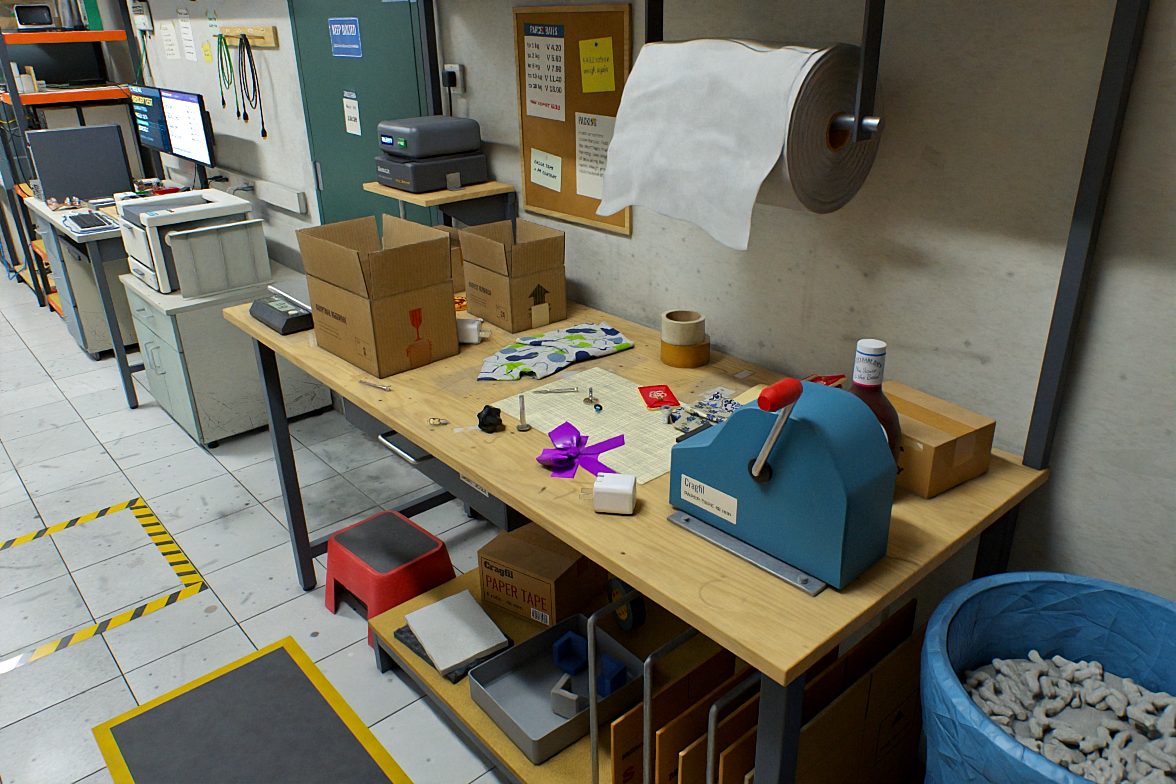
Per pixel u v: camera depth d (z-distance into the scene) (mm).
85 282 4146
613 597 2133
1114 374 1268
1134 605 1177
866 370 1216
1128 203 1191
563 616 2110
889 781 1610
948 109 1344
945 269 1422
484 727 1832
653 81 1413
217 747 1992
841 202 1360
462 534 2797
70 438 3502
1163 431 1239
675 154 1369
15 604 2508
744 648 999
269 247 3782
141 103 4007
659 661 2007
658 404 1585
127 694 2163
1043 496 1403
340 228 1897
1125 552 1328
